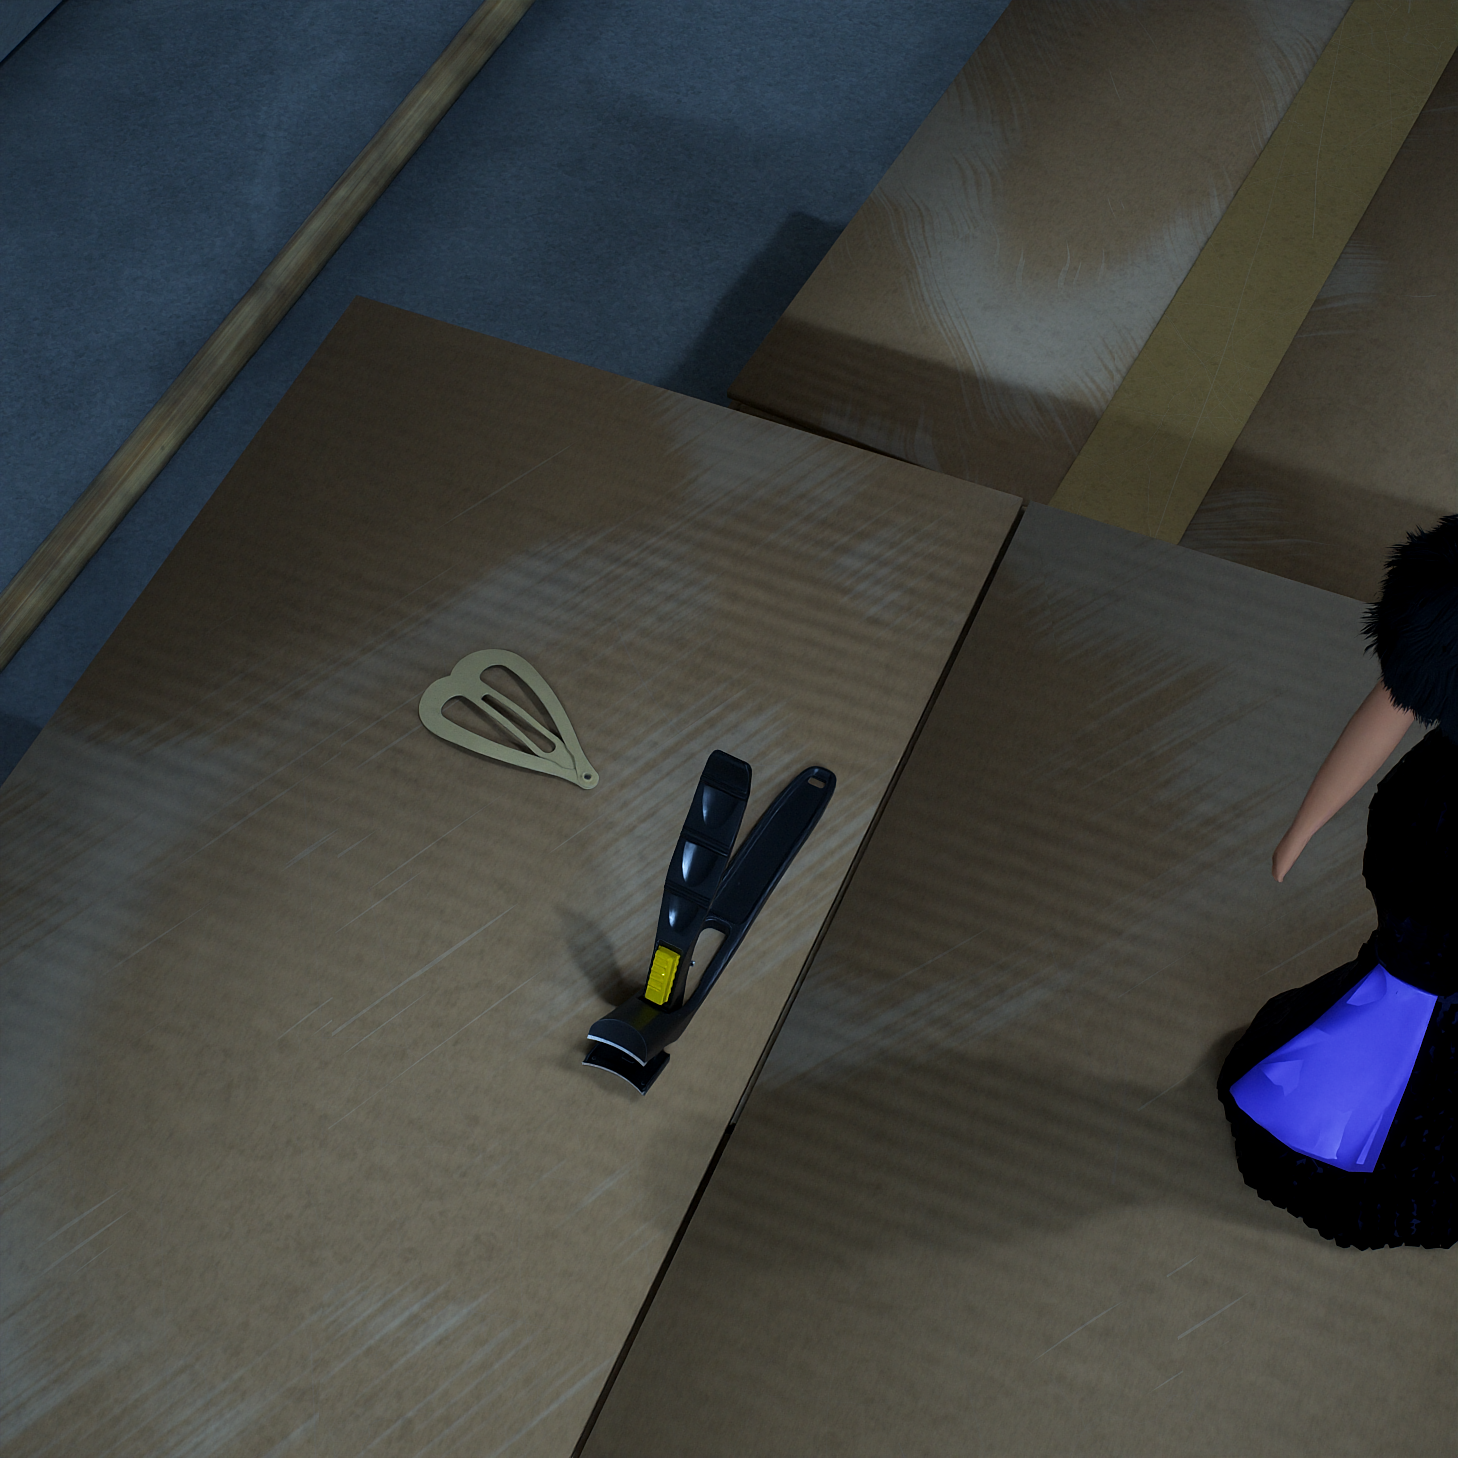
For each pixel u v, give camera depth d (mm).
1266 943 691
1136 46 1074
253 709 740
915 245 1004
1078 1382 618
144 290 1440
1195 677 744
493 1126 660
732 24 1574
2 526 1337
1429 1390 616
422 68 1552
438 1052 673
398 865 707
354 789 723
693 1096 664
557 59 1556
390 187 1489
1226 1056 670
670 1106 663
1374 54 1068
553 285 1440
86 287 1442
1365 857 561
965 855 708
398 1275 635
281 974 687
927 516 781
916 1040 674
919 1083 666
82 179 1495
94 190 1489
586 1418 613
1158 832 712
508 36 1569
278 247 1460
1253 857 707
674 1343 624
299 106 1532
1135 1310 629
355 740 733
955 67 1549
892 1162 653
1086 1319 627
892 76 1545
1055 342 972
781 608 760
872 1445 609
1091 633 754
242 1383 619
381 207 1479
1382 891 558
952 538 776
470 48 1507
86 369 1404
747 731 734
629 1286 633
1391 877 552
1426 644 483
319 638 755
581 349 1411
